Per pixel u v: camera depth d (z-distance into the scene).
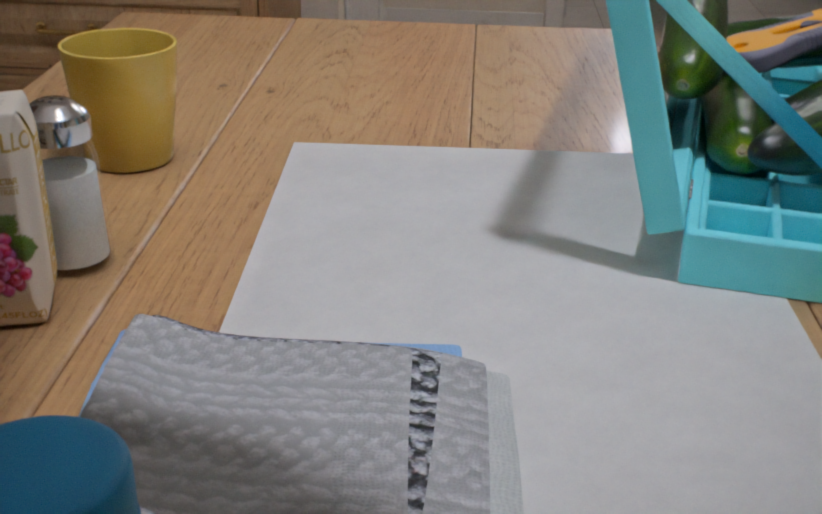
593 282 0.537
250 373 0.424
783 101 0.490
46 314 0.487
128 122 0.634
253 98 0.790
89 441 0.135
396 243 0.573
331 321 0.496
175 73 0.650
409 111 0.771
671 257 0.564
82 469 0.130
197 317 0.498
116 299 0.512
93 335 0.481
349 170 0.665
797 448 0.415
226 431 0.389
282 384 0.418
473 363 0.453
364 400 0.409
